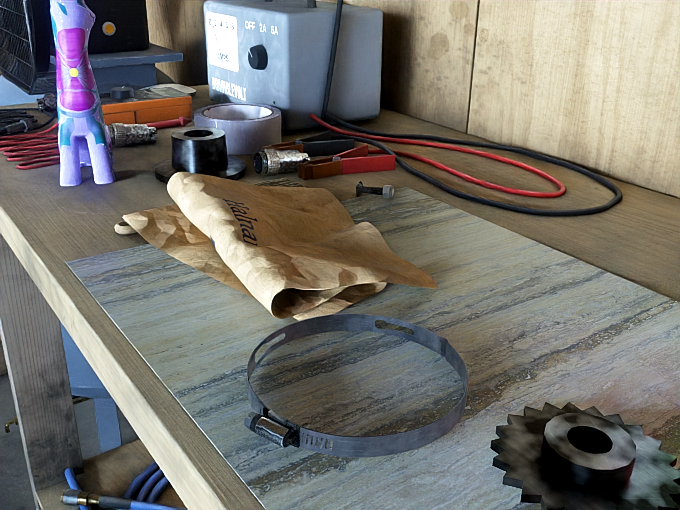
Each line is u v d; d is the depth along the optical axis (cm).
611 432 35.6
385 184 76.5
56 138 90.5
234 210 57.7
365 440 35.4
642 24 73.7
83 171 78.7
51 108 104.0
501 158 84.9
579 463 33.4
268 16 90.4
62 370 122.8
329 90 93.7
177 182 64.2
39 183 74.7
